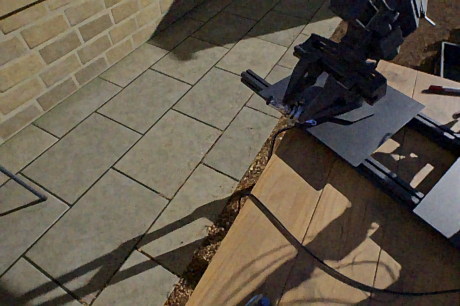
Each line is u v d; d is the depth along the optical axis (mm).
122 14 2149
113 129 1828
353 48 370
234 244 612
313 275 575
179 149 1733
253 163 1684
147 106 1974
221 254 598
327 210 668
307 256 599
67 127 1834
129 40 2323
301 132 826
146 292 1225
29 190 1387
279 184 711
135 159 1679
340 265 588
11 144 1734
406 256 603
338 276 575
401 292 553
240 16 2840
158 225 1419
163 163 1664
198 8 2932
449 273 582
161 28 2616
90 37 1984
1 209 1458
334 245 615
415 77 1006
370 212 667
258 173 1635
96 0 1908
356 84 371
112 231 1396
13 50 1578
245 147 1752
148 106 1974
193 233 1397
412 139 817
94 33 2000
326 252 605
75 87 2043
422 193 702
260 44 2509
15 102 1706
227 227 1420
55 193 1525
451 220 608
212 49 2445
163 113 1933
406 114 816
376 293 556
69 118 1885
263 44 2510
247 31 2653
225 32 2633
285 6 2995
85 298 1205
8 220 1421
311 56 417
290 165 749
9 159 1662
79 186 1555
